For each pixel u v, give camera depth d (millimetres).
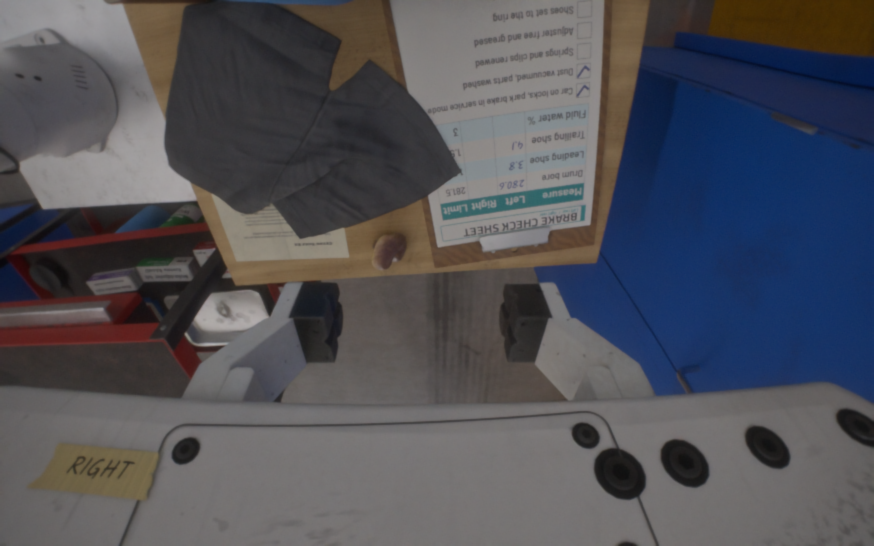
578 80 371
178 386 670
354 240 494
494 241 490
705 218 504
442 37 344
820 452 54
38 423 54
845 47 579
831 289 314
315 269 521
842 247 300
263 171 415
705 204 501
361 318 1744
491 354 1933
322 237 488
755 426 58
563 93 379
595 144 415
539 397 2198
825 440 55
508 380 2079
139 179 565
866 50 549
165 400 61
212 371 75
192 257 903
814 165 321
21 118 353
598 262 903
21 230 1013
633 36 345
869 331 278
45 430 53
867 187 272
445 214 468
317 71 361
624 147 724
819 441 55
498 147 416
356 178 437
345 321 1754
